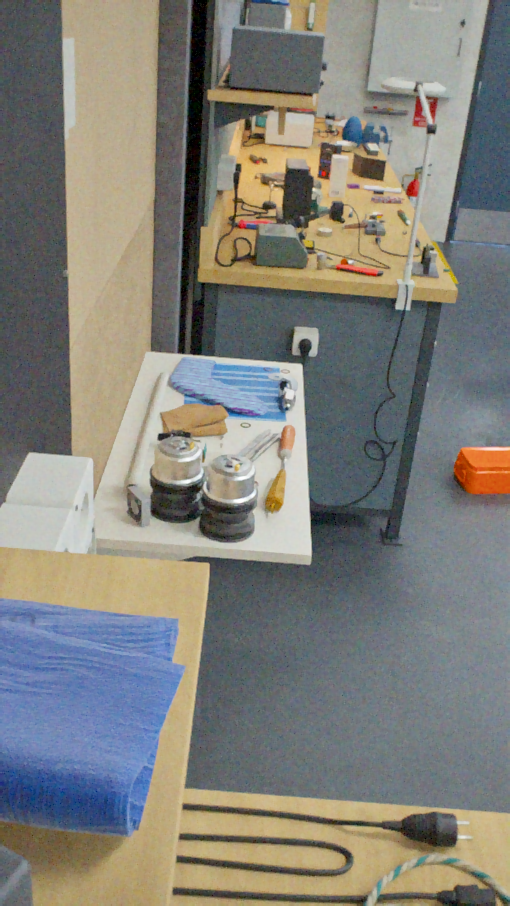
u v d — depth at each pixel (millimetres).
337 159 3411
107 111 1312
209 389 1839
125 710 350
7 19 534
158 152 1917
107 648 380
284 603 2663
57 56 664
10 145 562
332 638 2540
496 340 4778
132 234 1671
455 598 2750
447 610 2694
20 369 631
